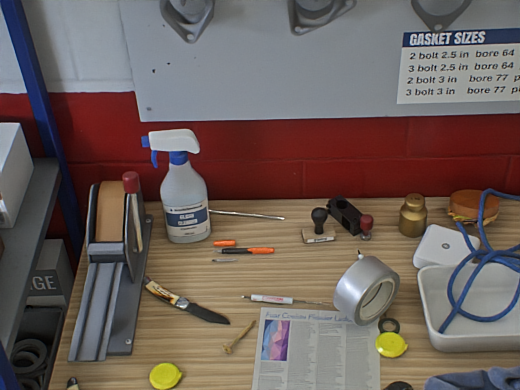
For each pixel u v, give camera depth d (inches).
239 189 67.59
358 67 58.28
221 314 59.79
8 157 58.73
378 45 57.03
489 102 60.20
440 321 58.46
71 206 66.86
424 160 65.11
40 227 59.54
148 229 65.43
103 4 56.20
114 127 63.40
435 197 67.38
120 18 56.89
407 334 57.97
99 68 59.73
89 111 62.40
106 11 56.56
